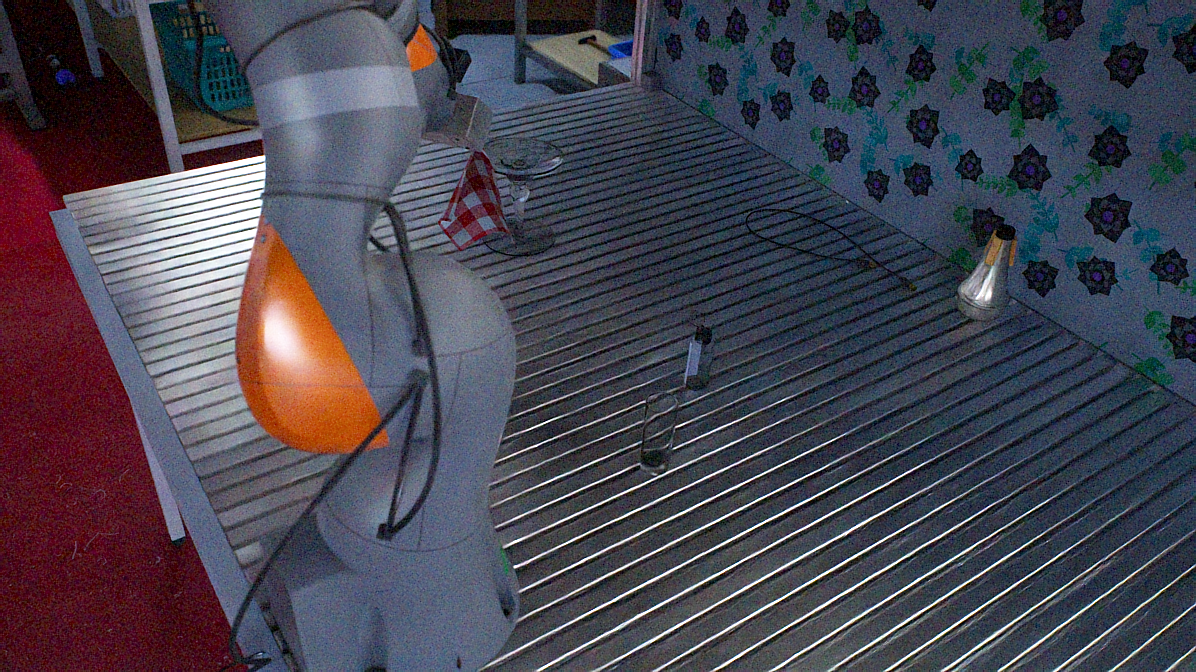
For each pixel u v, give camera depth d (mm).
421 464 914
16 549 2248
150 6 3749
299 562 942
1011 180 1626
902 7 1705
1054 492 1310
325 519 948
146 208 1743
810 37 1902
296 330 785
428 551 935
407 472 920
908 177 1803
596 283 1659
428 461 910
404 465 845
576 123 2158
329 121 787
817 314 1615
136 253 1625
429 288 827
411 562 934
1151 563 1227
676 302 1615
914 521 1249
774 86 2024
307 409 797
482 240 1733
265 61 789
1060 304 1619
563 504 1232
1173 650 1115
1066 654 1100
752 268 1721
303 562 942
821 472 1322
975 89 1633
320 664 975
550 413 1370
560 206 1851
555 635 1084
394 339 800
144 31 3244
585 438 1333
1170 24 1351
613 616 1099
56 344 2850
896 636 1118
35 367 2762
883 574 1188
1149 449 1395
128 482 2435
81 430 2572
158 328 1467
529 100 4500
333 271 791
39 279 3104
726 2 2070
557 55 4433
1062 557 1230
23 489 2395
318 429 807
